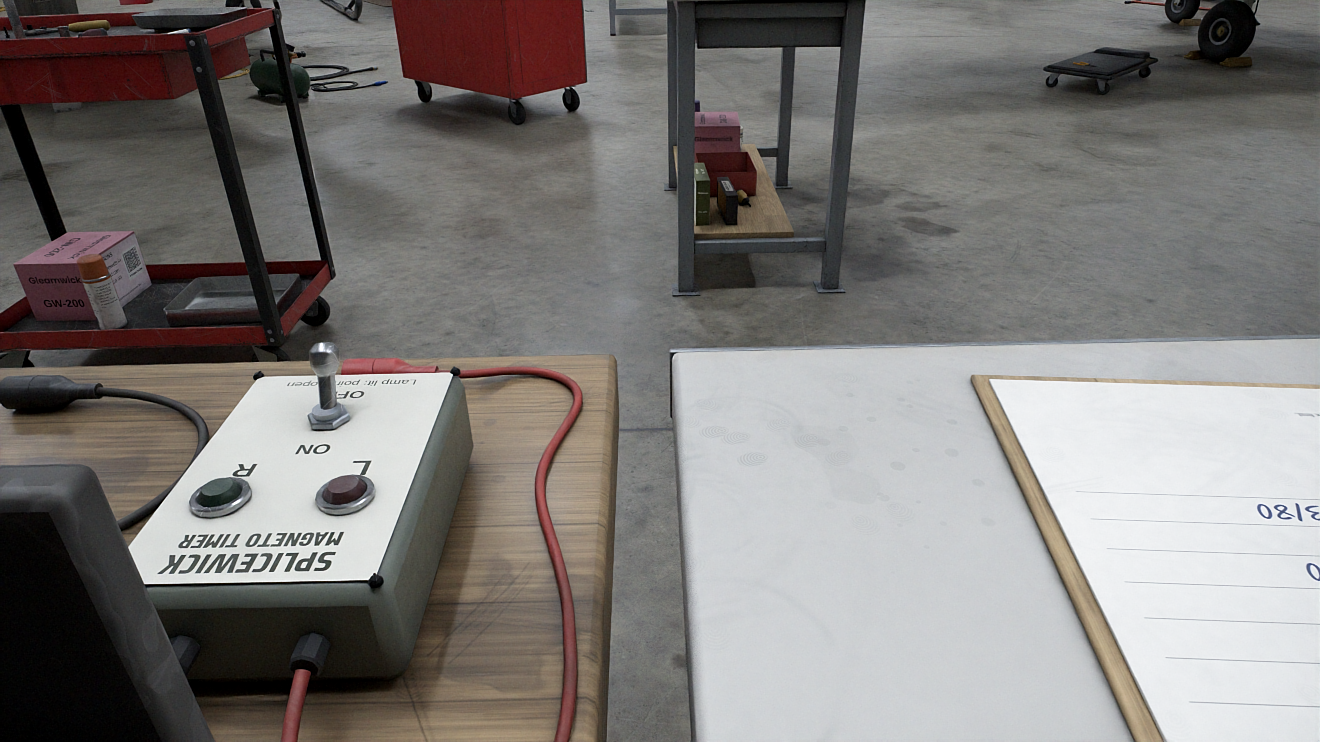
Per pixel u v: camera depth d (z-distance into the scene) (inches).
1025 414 15.41
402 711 10.20
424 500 11.31
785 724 9.99
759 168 128.45
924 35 292.01
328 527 10.47
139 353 94.73
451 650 11.03
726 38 93.44
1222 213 131.31
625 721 52.03
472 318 101.44
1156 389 16.12
